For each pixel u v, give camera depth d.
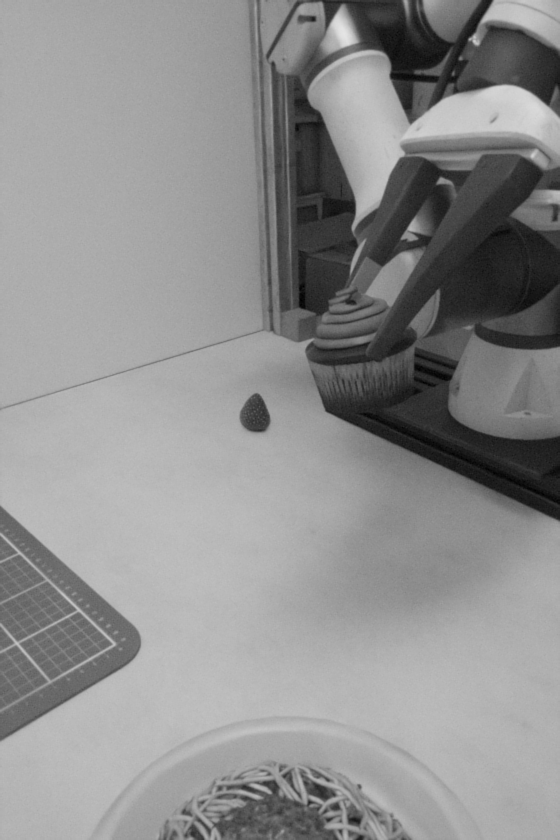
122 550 0.609
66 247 0.862
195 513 0.656
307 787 0.355
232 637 0.512
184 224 0.953
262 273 1.055
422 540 0.607
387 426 0.761
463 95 0.397
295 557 0.593
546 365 0.646
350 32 0.585
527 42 0.366
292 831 0.318
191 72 0.889
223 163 0.960
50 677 0.479
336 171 3.185
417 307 0.376
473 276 0.560
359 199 0.595
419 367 0.852
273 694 0.464
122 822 0.364
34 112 0.788
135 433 0.804
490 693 0.457
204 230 0.976
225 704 0.458
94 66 0.812
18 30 0.750
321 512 0.650
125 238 0.907
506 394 0.655
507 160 0.338
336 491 0.681
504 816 0.381
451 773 0.406
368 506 0.656
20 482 0.716
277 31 0.607
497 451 0.644
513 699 0.452
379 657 0.490
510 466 0.628
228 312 1.046
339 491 0.681
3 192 0.795
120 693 0.469
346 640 0.505
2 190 0.794
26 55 0.763
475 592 0.545
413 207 0.438
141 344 0.972
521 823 0.377
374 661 0.487
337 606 0.538
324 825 0.329
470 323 0.597
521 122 0.332
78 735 0.439
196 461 0.742
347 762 0.402
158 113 0.880
